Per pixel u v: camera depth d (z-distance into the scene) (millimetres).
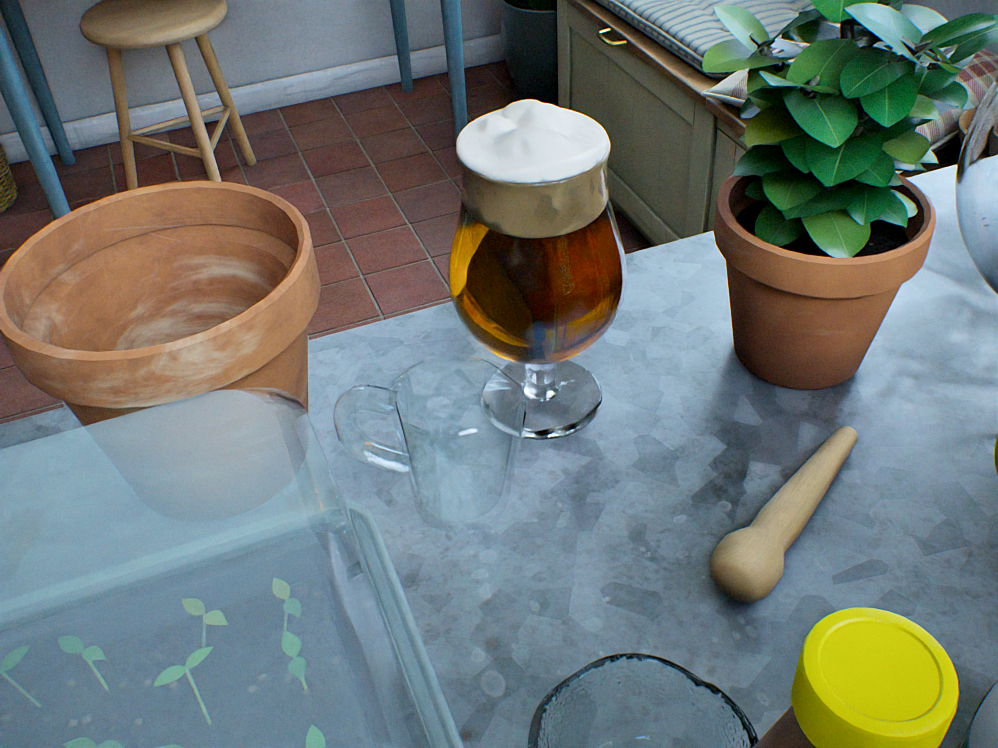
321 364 612
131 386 419
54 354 412
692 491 515
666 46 1766
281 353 465
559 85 2252
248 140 2611
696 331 617
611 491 518
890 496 505
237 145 2592
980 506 497
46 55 2471
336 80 2771
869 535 487
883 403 558
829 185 460
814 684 216
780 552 450
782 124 469
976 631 442
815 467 498
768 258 503
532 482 526
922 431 539
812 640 224
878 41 489
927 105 444
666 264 675
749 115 515
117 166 2537
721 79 1677
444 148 2520
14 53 2441
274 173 2463
